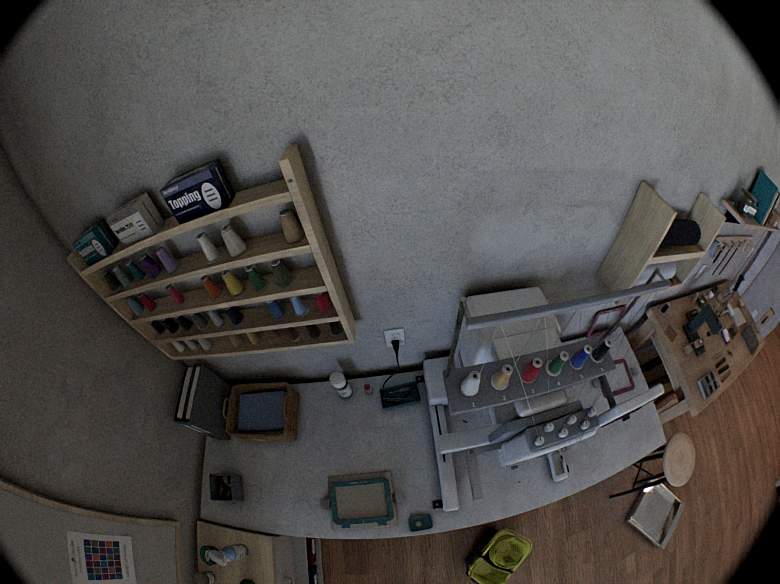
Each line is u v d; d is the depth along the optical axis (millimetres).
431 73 349
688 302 918
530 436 515
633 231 560
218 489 878
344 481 899
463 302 390
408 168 499
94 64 180
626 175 471
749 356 535
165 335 787
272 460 987
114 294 574
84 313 565
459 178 519
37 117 172
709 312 656
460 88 369
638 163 435
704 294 881
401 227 615
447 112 407
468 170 504
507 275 768
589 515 1053
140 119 319
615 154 432
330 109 395
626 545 785
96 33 129
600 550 854
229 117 374
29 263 338
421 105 397
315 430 1059
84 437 456
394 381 1155
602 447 784
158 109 318
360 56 323
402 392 1116
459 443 761
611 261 692
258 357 1056
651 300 986
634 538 789
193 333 773
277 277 631
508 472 837
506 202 566
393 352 1085
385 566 1144
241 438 1022
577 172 488
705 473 756
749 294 1089
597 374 535
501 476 834
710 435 921
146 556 441
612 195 527
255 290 662
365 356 1095
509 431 544
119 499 489
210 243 546
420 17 267
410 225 612
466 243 663
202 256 594
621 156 432
